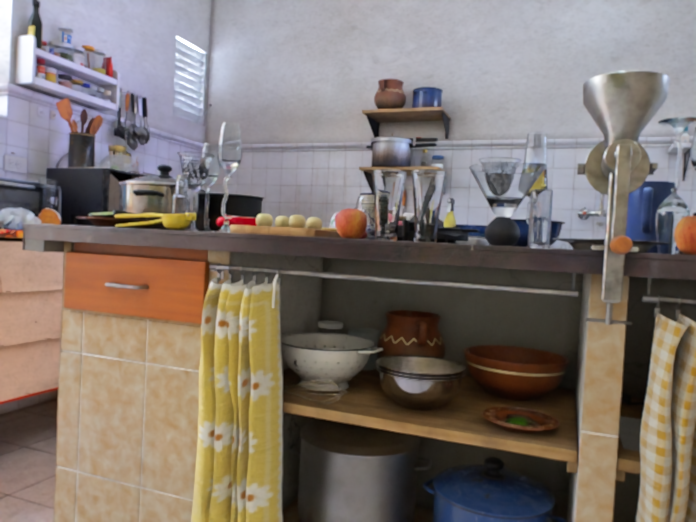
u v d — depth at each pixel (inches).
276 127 145.97
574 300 59.23
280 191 145.42
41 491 72.73
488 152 126.43
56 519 57.83
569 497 55.42
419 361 53.53
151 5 131.36
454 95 129.36
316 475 52.52
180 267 51.16
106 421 55.35
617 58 117.14
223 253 50.35
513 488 47.95
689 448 34.72
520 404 52.09
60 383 57.48
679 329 34.20
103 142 120.04
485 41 126.76
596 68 118.59
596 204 118.53
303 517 54.01
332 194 140.14
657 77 34.58
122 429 54.64
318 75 141.59
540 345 60.48
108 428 55.27
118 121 121.70
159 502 53.11
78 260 55.54
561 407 51.80
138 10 127.61
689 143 106.51
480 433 43.10
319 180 141.38
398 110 124.09
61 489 57.54
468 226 117.29
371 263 67.30
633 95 34.73
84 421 56.37
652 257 35.97
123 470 54.64
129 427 54.33
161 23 134.85
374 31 136.18
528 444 41.45
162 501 52.98
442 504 48.32
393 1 134.41
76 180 100.28
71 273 55.88
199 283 50.43
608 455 39.18
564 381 59.64
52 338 86.17
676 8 113.22
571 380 59.39
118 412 54.80
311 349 50.90
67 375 57.13
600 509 39.39
